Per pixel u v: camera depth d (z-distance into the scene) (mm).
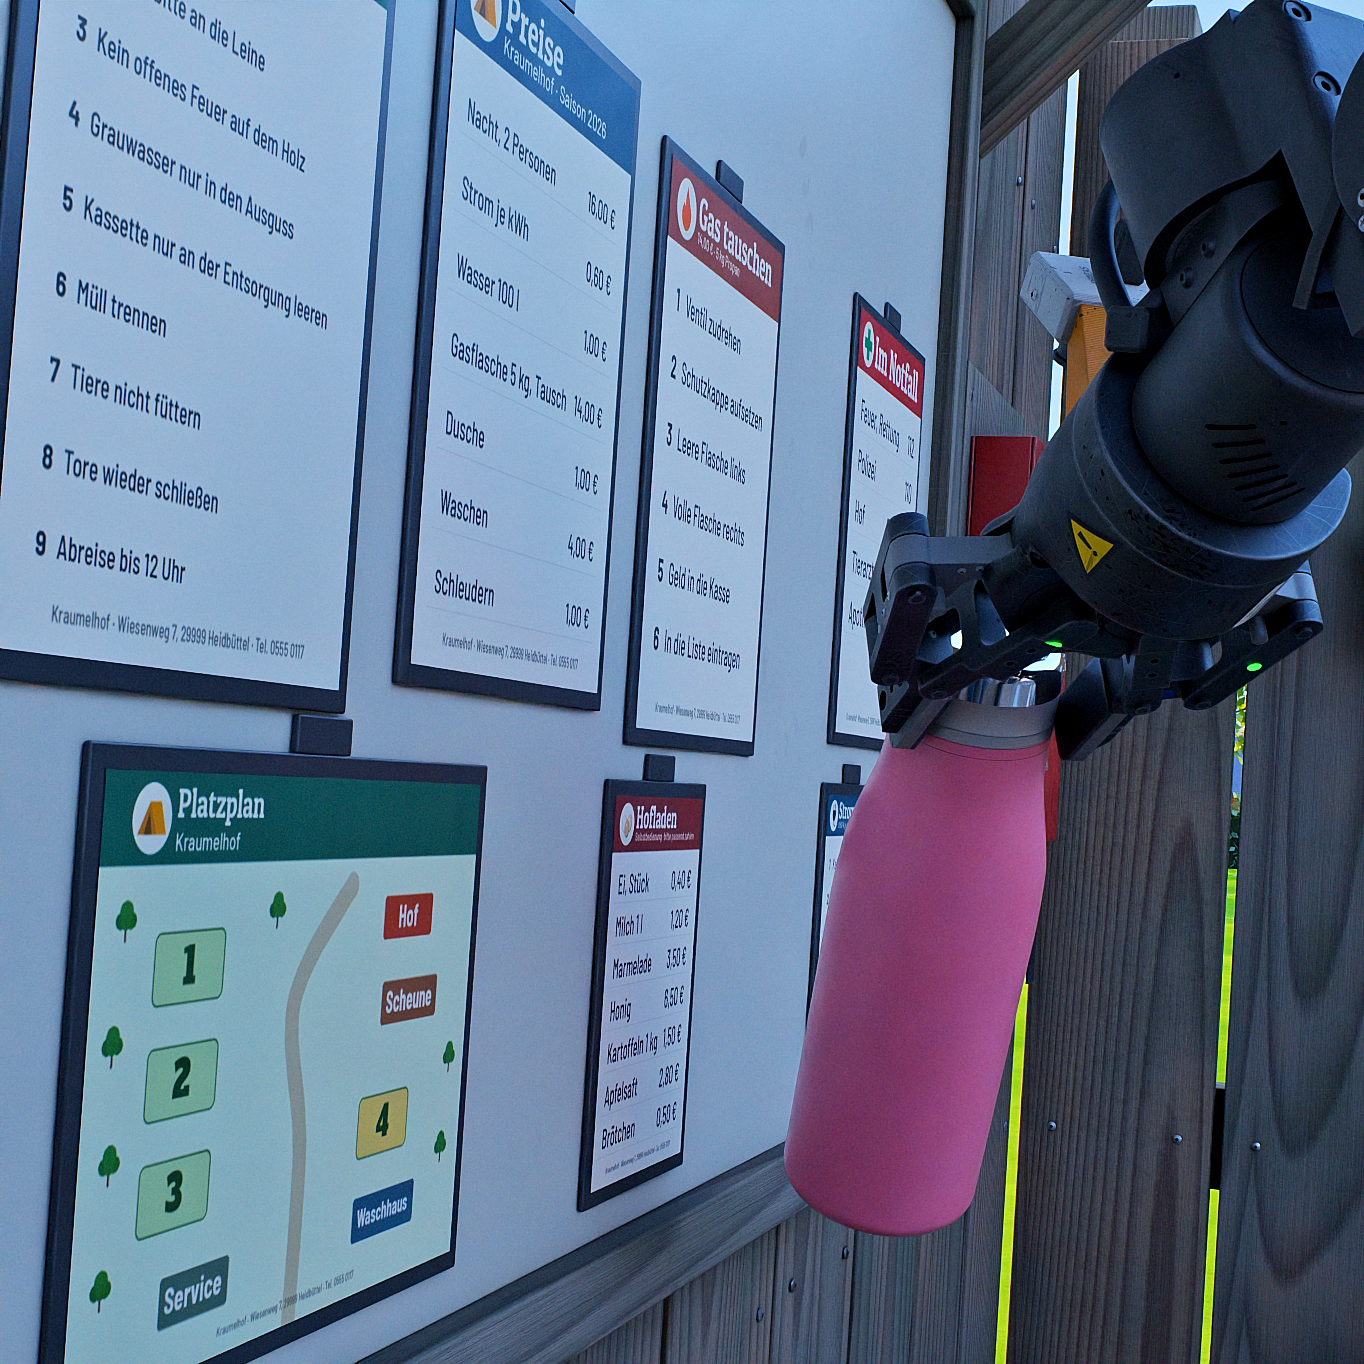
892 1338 1345
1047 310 646
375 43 567
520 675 680
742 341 885
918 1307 1421
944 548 615
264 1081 537
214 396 500
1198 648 684
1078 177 1762
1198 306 538
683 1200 863
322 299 546
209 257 495
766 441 925
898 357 1150
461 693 646
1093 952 1722
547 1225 733
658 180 788
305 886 553
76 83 443
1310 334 523
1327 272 535
